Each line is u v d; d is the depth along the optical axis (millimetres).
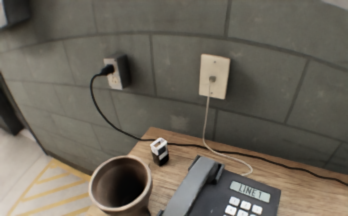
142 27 388
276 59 371
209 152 475
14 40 476
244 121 518
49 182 1097
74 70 538
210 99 497
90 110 672
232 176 369
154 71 476
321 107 415
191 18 351
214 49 394
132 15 367
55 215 926
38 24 411
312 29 298
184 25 367
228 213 306
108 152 867
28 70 597
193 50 408
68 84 597
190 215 299
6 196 907
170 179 403
